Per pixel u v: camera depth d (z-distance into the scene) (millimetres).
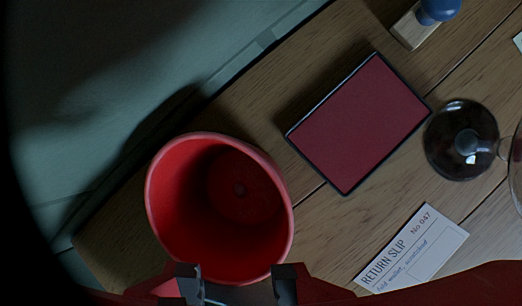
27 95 74
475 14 328
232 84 286
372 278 270
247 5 190
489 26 328
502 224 296
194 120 275
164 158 185
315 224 274
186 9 139
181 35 155
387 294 84
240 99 284
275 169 201
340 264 270
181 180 219
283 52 296
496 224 295
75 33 84
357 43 307
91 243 227
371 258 275
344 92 287
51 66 81
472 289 82
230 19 187
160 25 131
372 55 296
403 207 287
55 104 95
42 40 69
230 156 268
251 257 202
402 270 274
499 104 316
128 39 117
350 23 309
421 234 283
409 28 295
